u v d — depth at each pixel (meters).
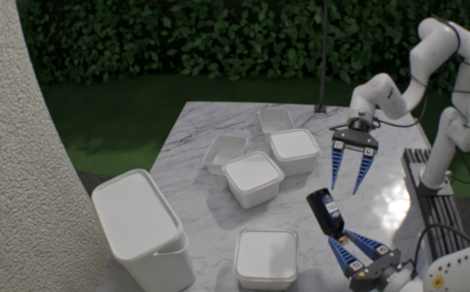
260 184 0.965
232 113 1.498
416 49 0.643
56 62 3.869
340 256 0.524
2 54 0.526
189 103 1.611
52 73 4.016
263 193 1.000
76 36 3.468
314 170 1.138
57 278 0.752
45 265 0.705
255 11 3.014
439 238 0.758
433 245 0.755
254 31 3.169
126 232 0.664
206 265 0.852
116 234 0.660
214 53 3.431
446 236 0.756
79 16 3.330
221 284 0.797
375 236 0.864
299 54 3.085
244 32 3.121
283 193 1.060
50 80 4.142
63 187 0.826
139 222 0.688
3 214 0.560
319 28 2.990
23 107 0.635
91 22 3.233
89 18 3.114
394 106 0.702
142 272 0.642
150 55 3.584
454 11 2.353
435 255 0.725
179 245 0.672
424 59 0.623
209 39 3.304
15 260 0.581
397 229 0.868
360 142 0.690
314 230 0.919
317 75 3.326
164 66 3.656
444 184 0.928
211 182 1.132
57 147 0.794
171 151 1.297
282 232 0.818
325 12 1.147
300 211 0.988
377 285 0.440
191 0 3.043
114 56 3.517
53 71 3.988
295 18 2.874
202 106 1.575
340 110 1.456
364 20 2.768
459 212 1.613
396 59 2.921
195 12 3.078
